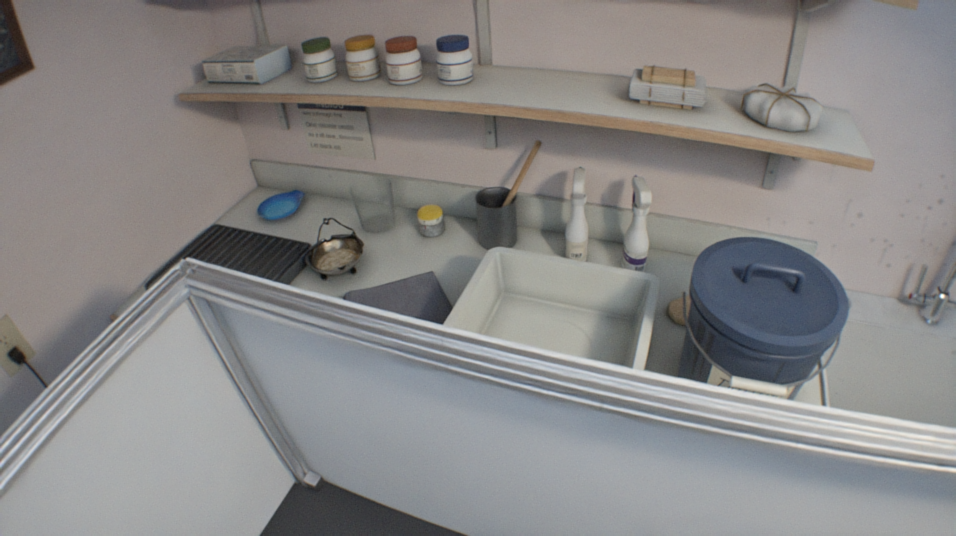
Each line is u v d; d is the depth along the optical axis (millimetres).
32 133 845
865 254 1013
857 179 928
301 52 1215
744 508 547
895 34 740
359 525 899
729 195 1063
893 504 457
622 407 465
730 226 1096
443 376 583
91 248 1041
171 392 656
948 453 358
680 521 609
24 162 841
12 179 821
